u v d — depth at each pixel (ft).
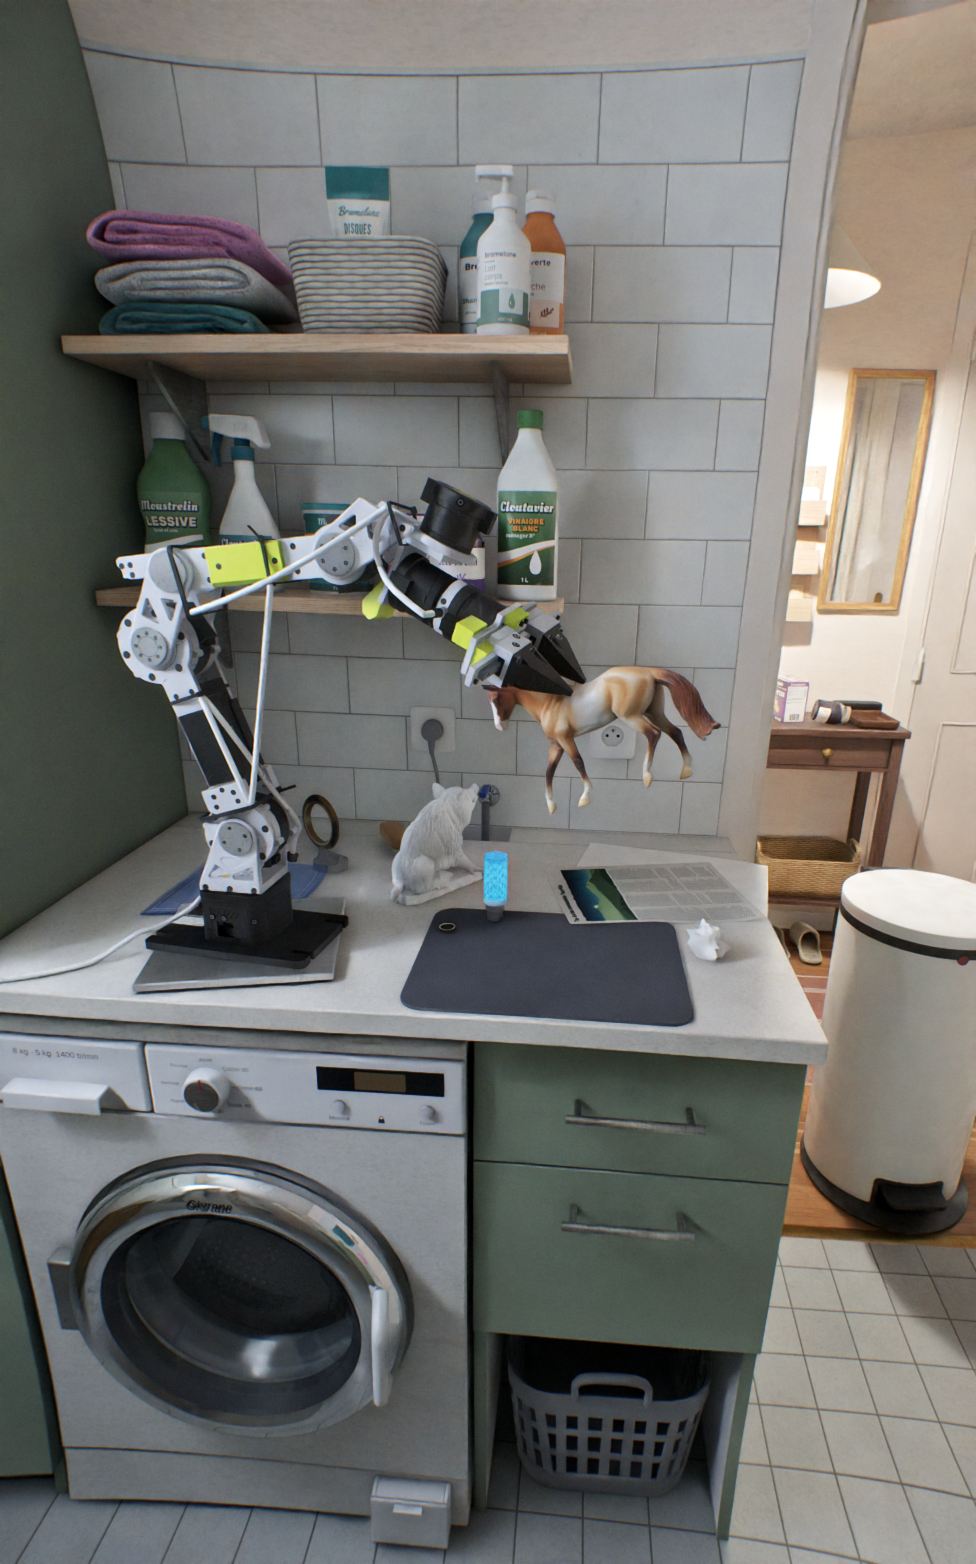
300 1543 3.891
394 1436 3.735
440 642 4.535
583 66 3.659
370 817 4.911
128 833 4.344
